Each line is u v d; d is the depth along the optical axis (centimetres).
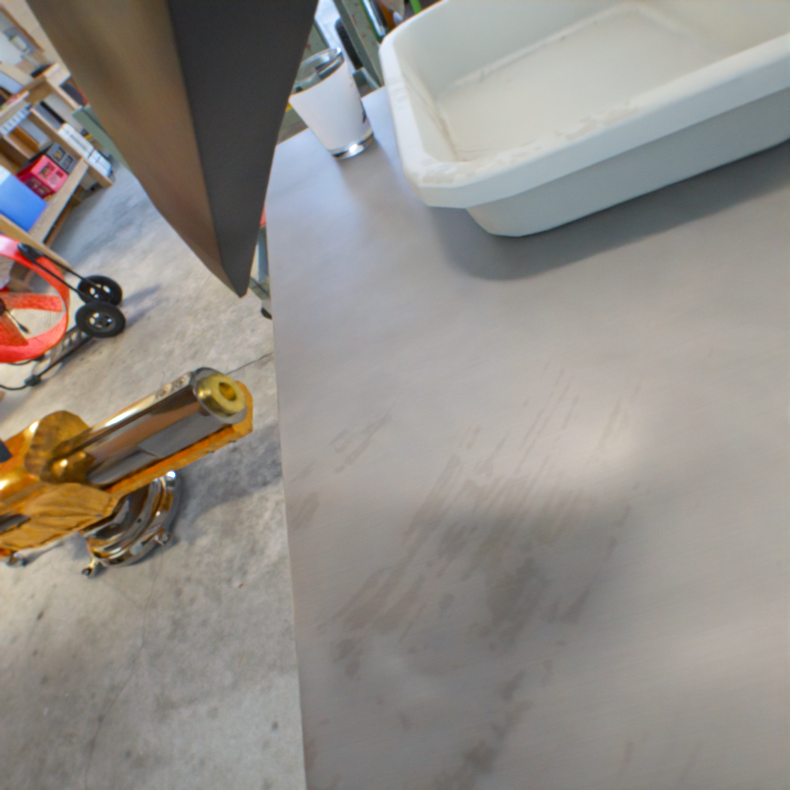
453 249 22.6
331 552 15.6
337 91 30.2
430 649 12.6
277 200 34.8
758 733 9.2
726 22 22.0
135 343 220.0
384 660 13.0
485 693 11.5
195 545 131.4
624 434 13.9
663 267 16.9
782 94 15.6
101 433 110.0
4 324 225.4
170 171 5.6
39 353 231.9
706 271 16.0
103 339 237.7
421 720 11.8
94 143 453.6
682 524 11.9
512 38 31.3
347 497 16.7
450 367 18.3
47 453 110.4
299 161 37.7
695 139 16.9
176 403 103.9
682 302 15.7
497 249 21.2
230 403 108.6
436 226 24.3
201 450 111.6
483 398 16.8
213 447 111.5
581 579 12.2
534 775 10.3
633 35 27.3
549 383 16.0
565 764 10.2
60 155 387.2
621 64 25.9
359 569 14.9
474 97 31.1
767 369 13.3
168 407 104.5
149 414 106.2
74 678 121.5
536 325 17.7
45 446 111.3
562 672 11.1
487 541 13.7
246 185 5.5
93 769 104.6
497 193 16.7
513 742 10.7
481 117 29.0
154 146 5.3
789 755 8.9
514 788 10.3
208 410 103.5
